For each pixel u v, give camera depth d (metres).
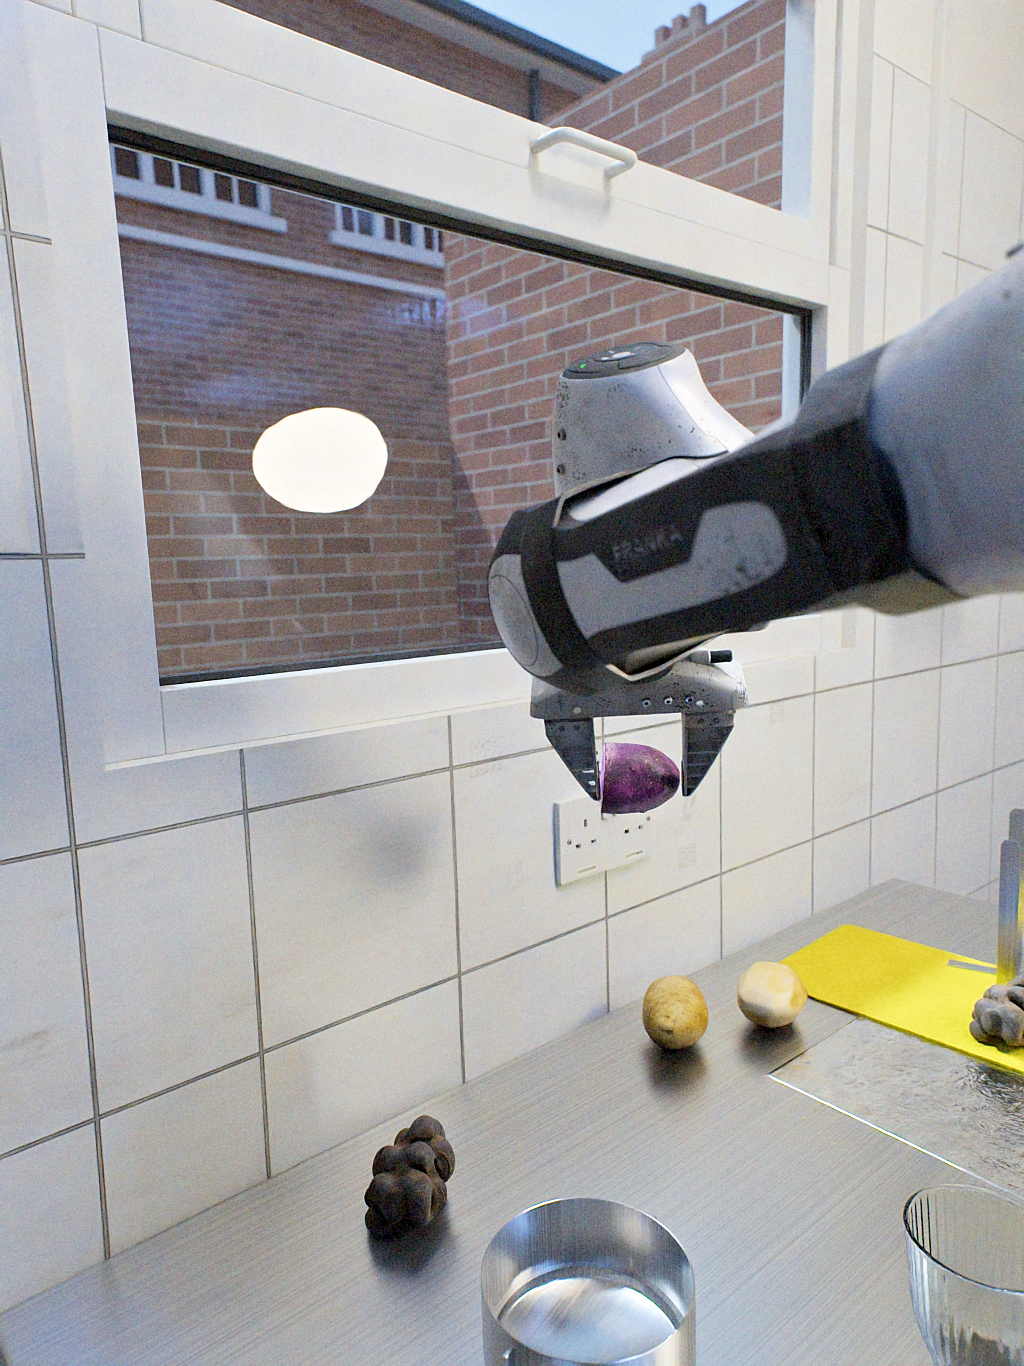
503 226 0.882
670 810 1.060
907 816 1.424
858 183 1.217
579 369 0.506
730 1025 0.969
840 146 1.196
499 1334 0.539
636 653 0.437
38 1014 0.642
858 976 1.066
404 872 0.828
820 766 1.256
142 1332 0.612
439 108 0.820
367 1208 0.716
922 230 1.301
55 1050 0.651
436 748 0.839
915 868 1.454
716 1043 0.935
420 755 0.828
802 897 1.254
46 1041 0.647
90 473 0.653
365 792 0.794
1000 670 1.591
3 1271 0.643
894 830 1.402
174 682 0.725
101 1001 0.668
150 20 0.664
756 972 0.967
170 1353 0.595
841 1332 0.594
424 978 0.852
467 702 0.885
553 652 0.435
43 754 0.629
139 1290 0.647
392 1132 0.807
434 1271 0.651
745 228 1.102
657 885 1.056
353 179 0.766
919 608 0.309
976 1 1.336
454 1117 0.825
